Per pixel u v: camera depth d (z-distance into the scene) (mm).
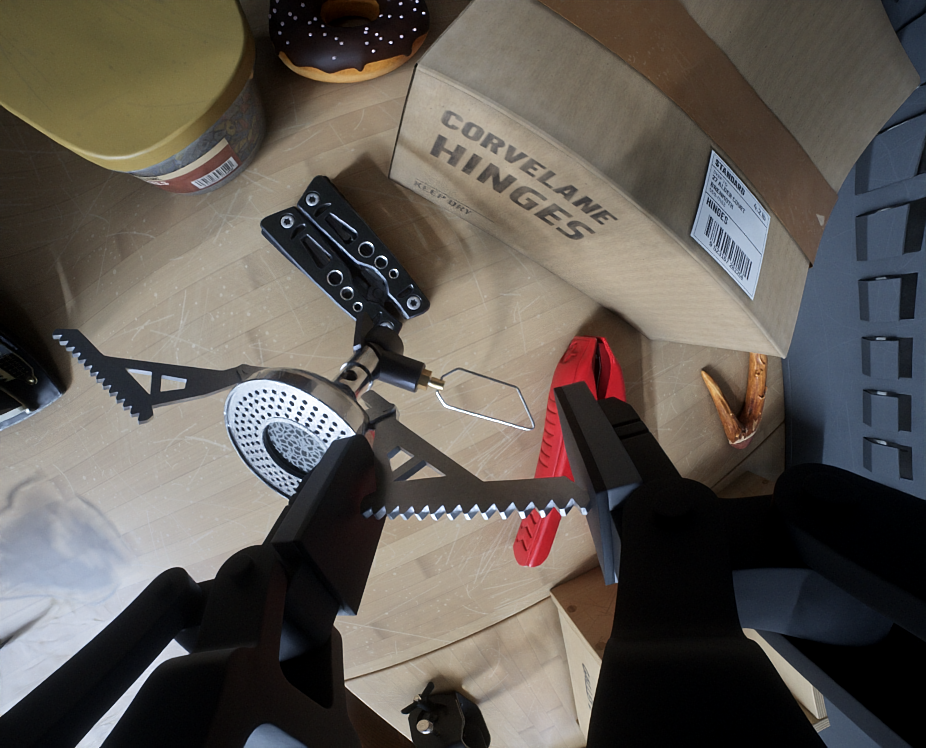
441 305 230
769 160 129
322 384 103
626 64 110
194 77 103
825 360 252
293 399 102
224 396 211
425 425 239
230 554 224
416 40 172
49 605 198
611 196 124
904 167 174
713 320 170
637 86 112
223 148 150
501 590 272
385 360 159
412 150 161
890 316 197
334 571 62
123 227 178
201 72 103
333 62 163
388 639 259
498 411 248
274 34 152
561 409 72
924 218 216
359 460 85
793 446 319
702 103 117
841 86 133
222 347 206
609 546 51
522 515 60
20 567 189
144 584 212
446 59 98
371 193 211
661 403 277
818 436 281
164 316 195
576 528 277
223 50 104
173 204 185
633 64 108
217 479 216
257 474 127
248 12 170
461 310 233
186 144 118
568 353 238
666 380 274
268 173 196
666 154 118
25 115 95
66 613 201
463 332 235
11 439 177
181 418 206
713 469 304
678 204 122
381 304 206
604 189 122
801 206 138
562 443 230
